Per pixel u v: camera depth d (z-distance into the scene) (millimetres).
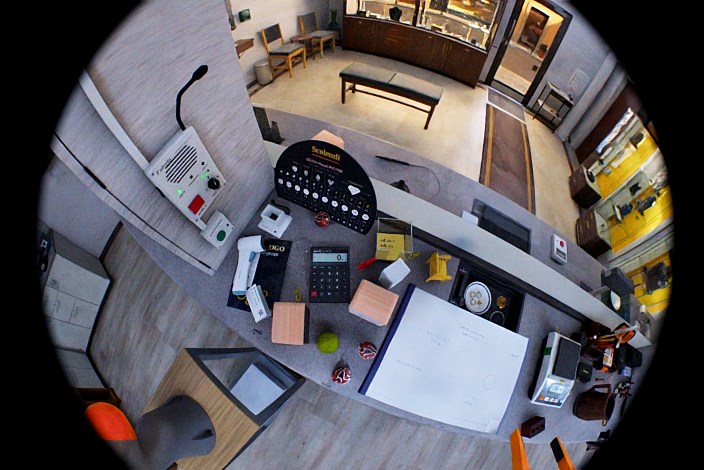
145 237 670
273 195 760
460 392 513
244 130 489
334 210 692
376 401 512
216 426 486
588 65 1547
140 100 204
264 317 585
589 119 2120
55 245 727
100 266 1402
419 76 3079
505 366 538
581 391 462
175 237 418
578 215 2088
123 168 233
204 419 472
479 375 532
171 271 625
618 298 601
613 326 497
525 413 466
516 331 590
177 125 305
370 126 2385
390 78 2136
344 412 1272
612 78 1279
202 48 252
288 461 1071
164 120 272
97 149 168
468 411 486
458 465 1053
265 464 1036
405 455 1125
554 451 96
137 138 236
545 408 462
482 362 548
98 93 119
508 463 992
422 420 486
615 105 1445
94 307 1193
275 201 749
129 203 270
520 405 482
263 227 695
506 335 580
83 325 1027
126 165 237
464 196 794
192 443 371
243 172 565
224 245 614
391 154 860
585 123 2286
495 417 469
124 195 254
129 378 1126
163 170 296
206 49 261
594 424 369
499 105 2949
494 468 992
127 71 150
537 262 530
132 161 246
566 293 552
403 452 1137
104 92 133
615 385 428
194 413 460
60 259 746
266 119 715
